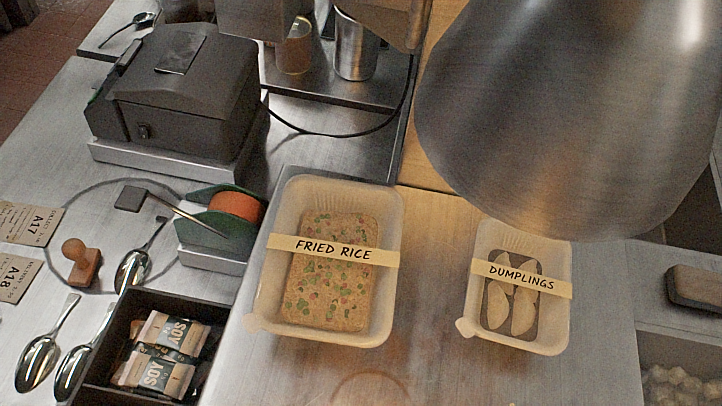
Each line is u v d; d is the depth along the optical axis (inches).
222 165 37.64
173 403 27.45
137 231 36.17
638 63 8.77
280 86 45.23
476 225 31.14
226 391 24.75
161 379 29.03
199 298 33.74
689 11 8.55
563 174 9.92
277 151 41.09
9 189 37.29
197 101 33.72
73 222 36.19
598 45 8.77
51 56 96.55
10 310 32.38
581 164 9.76
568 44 8.96
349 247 27.04
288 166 32.63
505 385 25.89
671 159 9.90
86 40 46.68
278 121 42.88
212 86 34.58
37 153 39.25
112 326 29.77
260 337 26.34
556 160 9.83
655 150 9.65
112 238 35.72
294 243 26.93
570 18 8.85
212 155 37.46
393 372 25.85
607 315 28.45
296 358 25.88
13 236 35.21
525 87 9.60
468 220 31.30
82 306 32.88
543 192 10.18
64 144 39.92
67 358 30.37
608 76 8.94
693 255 38.52
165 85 33.65
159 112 35.06
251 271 28.39
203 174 38.17
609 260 30.46
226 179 38.13
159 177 38.86
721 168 43.62
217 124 34.94
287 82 45.56
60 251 34.88
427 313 27.74
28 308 32.54
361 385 25.38
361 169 40.70
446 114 10.98
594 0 8.66
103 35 47.16
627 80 8.92
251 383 25.04
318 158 41.00
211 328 32.39
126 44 46.72
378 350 26.42
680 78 8.96
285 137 41.96
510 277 27.22
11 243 34.93
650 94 9.03
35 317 32.25
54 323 32.14
